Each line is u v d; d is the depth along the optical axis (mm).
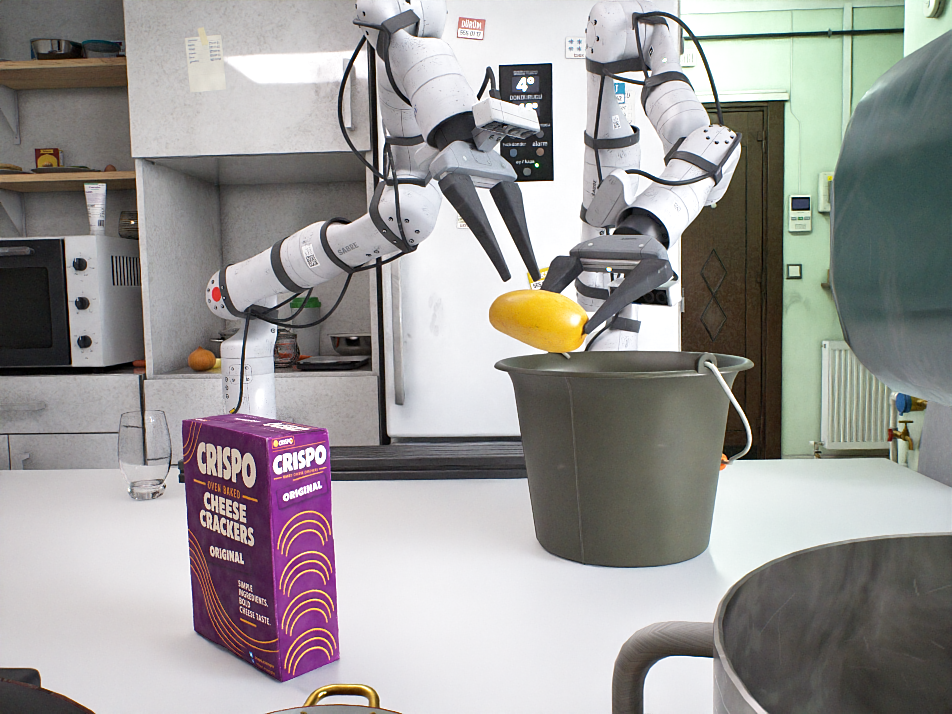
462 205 887
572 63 1859
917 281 173
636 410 935
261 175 2408
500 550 1057
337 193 2591
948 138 160
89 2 2607
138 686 710
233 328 2644
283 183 2598
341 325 2625
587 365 1202
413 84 942
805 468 1483
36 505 1335
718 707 187
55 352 2174
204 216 2479
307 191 2596
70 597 923
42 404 2141
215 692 696
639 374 906
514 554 1040
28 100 2642
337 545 1092
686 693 678
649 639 236
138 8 2024
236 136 2037
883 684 270
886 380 215
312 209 2600
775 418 4723
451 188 883
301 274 1339
